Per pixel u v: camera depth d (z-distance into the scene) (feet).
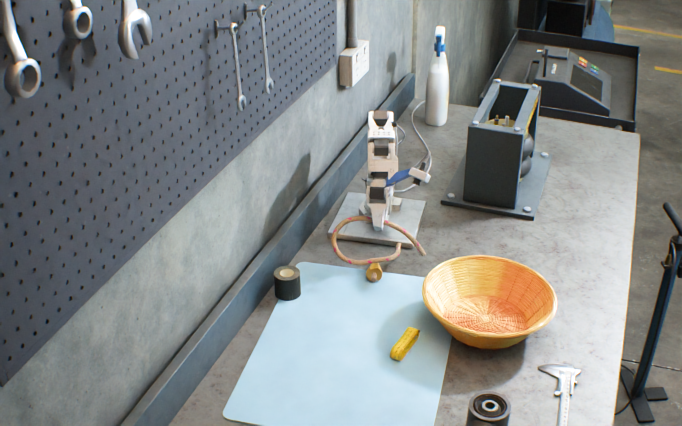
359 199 6.020
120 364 3.730
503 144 5.662
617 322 4.795
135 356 3.855
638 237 11.139
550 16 11.768
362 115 6.675
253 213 4.925
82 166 3.073
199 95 3.872
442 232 5.705
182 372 4.144
